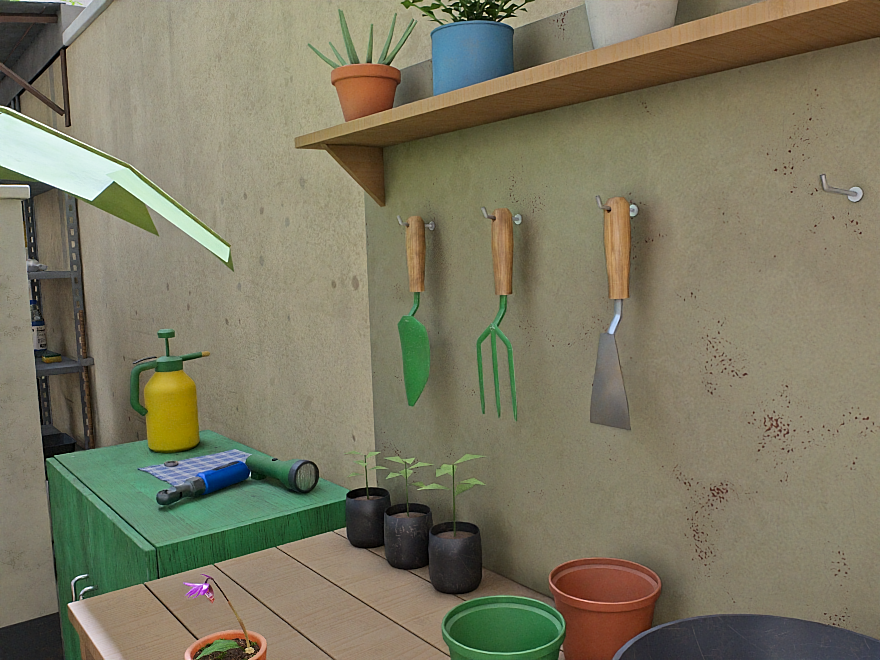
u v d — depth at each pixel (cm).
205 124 203.1
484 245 114.4
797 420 78.7
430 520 123.4
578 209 99.4
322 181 157.4
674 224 88.2
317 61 154.7
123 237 270.7
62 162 88.8
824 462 76.8
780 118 77.1
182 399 188.7
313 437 170.7
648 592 91.5
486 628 86.1
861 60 70.5
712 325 85.5
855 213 72.2
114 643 100.8
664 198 88.9
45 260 379.4
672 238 88.6
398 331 134.3
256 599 113.7
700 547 89.3
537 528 110.9
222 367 208.8
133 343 272.6
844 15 62.1
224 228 199.2
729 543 86.2
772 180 78.4
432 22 124.9
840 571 76.4
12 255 206.2
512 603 86.7
